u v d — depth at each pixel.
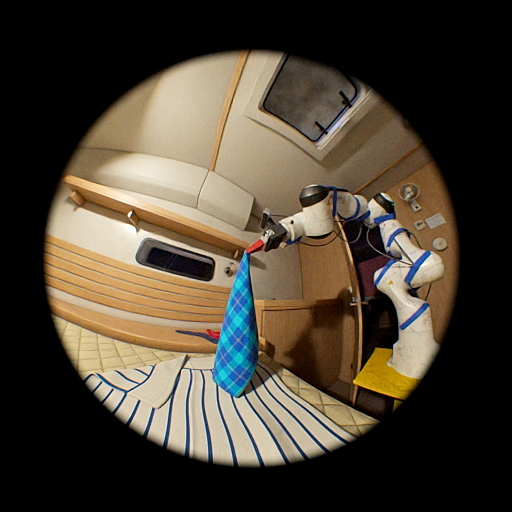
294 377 0.194
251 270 1.022
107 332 0.166
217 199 0.822
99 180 0.284
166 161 0.520
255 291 0.985
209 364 0.231
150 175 0.487
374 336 1.249
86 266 0.244
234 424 0.066
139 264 0.473
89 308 0.217
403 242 0.196
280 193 0.944
